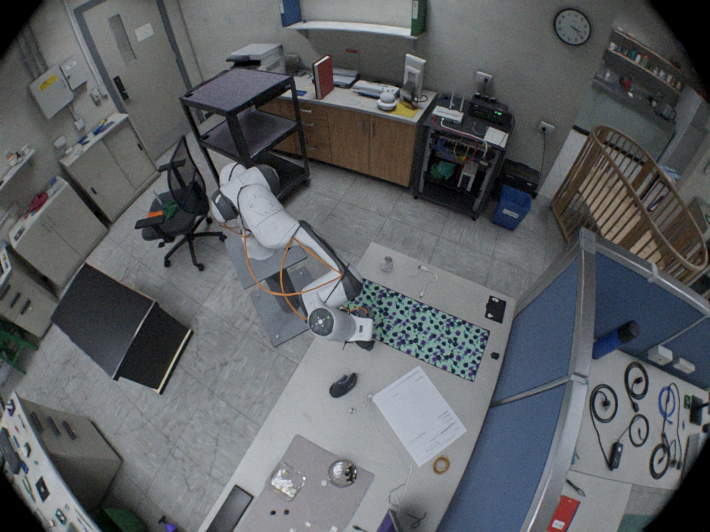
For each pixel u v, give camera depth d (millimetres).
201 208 1992
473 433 862
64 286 2153
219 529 688
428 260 2129
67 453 934
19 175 1596
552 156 2028
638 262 669
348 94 2150
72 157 1932
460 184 2181
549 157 2052
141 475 1327
